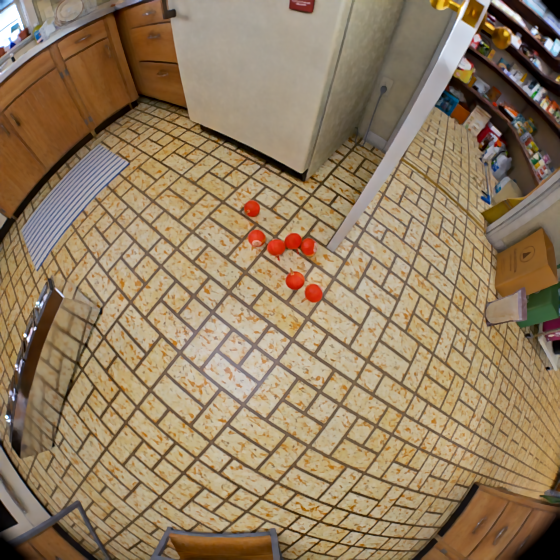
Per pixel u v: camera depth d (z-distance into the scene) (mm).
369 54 561
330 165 1119
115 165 1049
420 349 804
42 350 464
